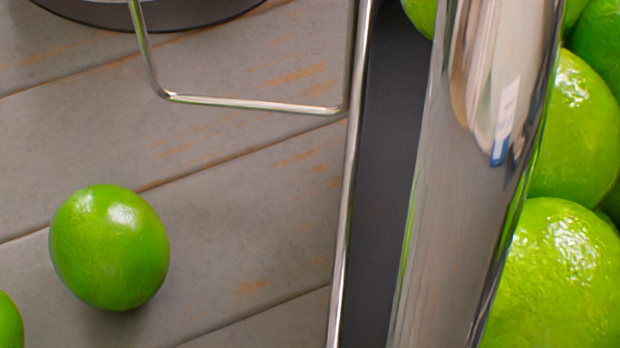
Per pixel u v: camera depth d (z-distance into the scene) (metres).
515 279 0.312
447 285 0.113
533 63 0.093
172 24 0.649
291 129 0.617
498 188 0.100
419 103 0.502
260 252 0.576
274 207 0.591
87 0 0.649
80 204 0.532
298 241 0.580
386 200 0.475
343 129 0.618
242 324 0.555
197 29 0.653
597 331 0.310
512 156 0.098
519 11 0.091
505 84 0.093
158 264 0.534
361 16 0.413
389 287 0.454
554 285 0.309
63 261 0.530
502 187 0.100
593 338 0.310
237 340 0.551
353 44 0.528
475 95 0.094
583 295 0.309
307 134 0.616
